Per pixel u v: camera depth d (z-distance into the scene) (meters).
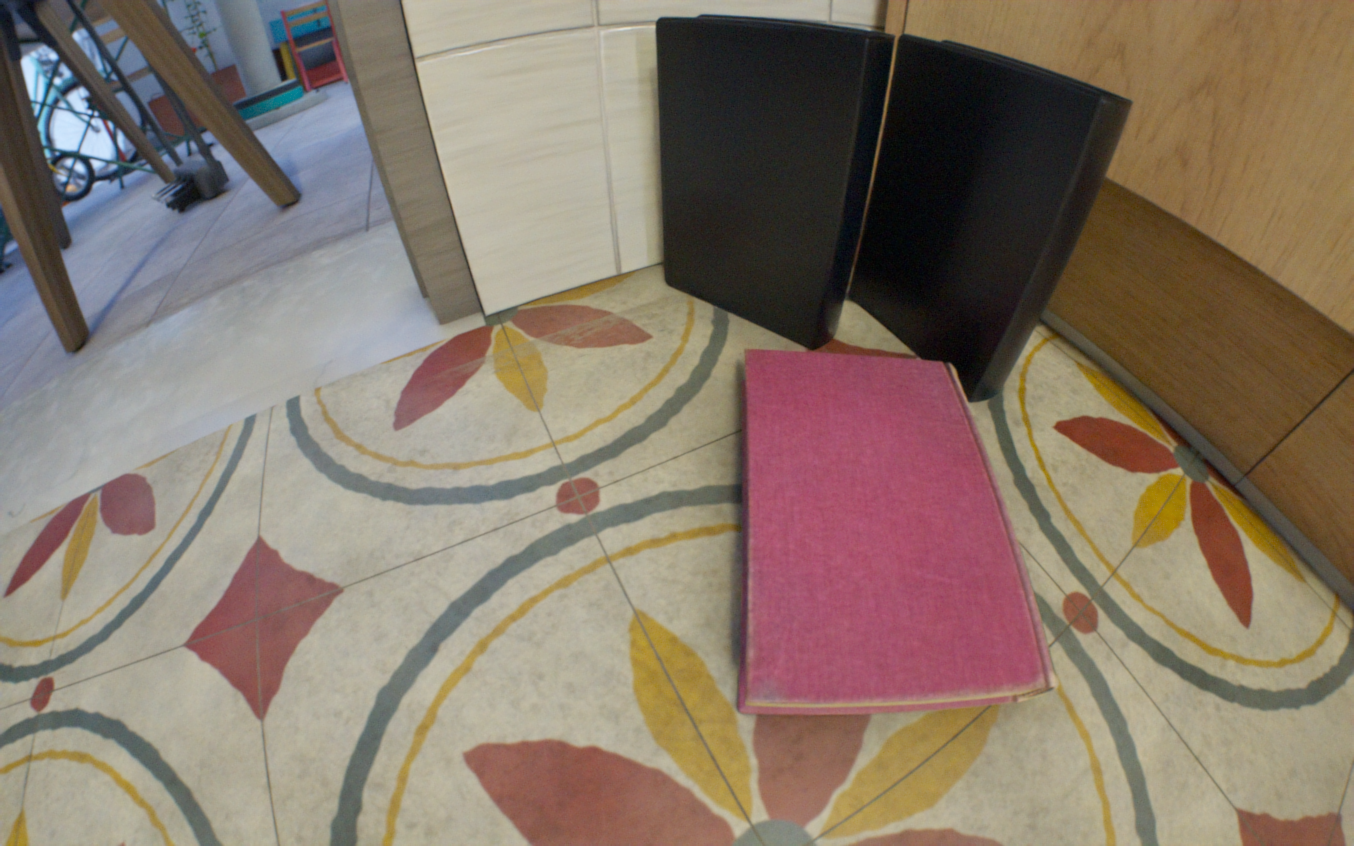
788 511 0.222
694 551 0.243
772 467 0.239
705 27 0.238
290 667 0.197
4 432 0.323
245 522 0.256
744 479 0.267
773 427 0.257
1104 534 0.227
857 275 0.369
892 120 0.274
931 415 0.258
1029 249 0.223
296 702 0.185
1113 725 0.157
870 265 0.351
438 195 0.308
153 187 1.165
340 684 0.194
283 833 0.142
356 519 0.259
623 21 0.272
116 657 0.185
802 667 0.173
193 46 1.937
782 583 0.198
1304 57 0.099
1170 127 0.176
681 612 0.221
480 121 0.282
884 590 0.192
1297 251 0.137
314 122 1.276
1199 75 0.148
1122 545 0.221
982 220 0.245
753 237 0.317
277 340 0.382
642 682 0.200
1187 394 0.261
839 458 0.241
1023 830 0.137
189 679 0.185
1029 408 0.298
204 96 0.486
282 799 0.153
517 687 0.198
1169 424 0.280
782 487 0.231
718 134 0.283
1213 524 0.218
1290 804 0.104
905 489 0.226
